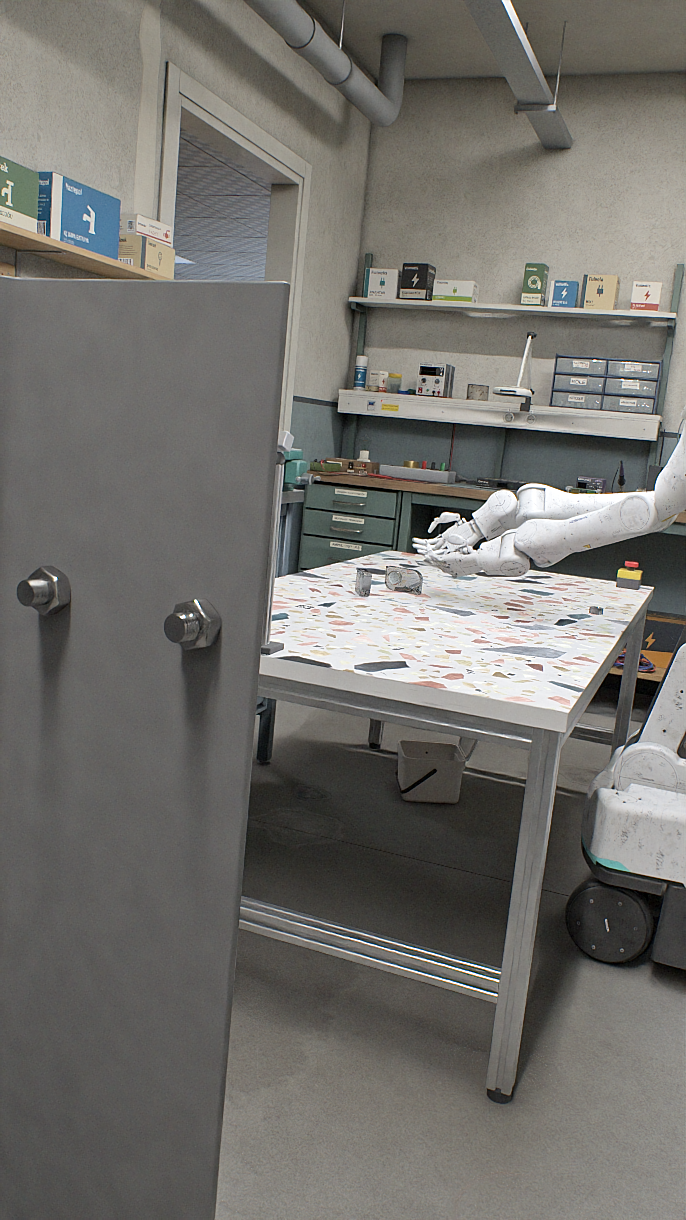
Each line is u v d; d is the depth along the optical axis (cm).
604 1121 167.7
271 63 376.3
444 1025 190.7
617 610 261.3
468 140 465.1
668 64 423.1
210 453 30.7
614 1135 164.5
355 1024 188.3
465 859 267.0
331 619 212.0
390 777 324.8
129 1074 35.5
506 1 311.0
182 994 33.7
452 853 270.0
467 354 478.6
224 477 30.5
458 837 281.3
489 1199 148.0
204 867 32.6
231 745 31.5
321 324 458.6
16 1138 39.2
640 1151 161.3
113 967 35.3
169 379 31.2
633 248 446.6
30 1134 38.7
